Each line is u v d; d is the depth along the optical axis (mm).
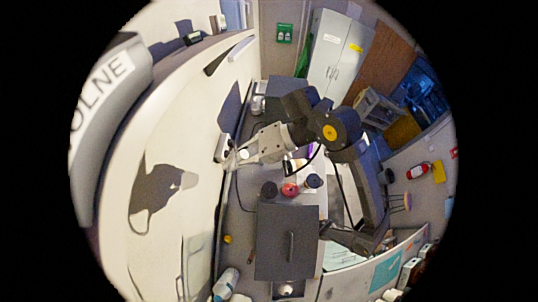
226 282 303
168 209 220
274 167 679
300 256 236
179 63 61
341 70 984
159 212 188
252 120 831
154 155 181
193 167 341
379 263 348
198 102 315
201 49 77
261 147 242
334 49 763
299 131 200
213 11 165
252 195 615
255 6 491
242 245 504
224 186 586
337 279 372
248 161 268
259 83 1046
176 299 122
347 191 1431
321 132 151
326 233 343
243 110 811
